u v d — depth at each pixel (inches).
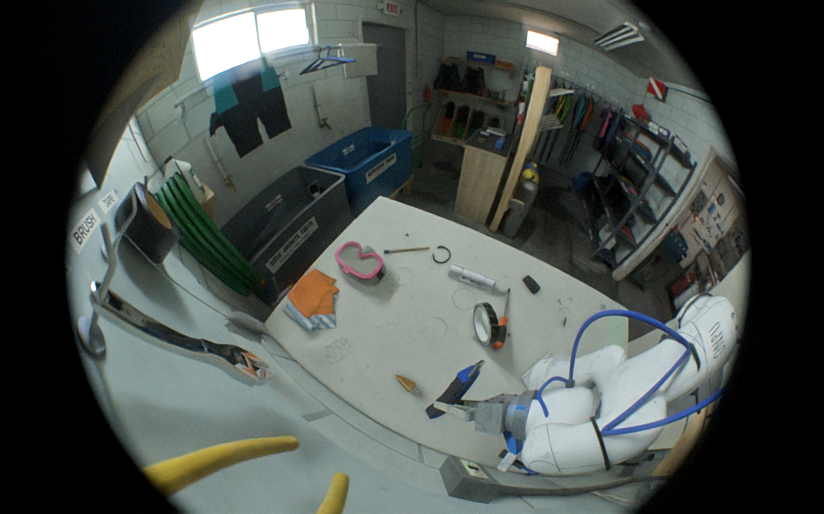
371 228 28.78
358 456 6.96
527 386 15.60
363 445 8.67
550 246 71.38
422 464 8.99
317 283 22.62
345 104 58.75
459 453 12.35
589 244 72.20
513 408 7.51
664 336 2.79
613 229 51.71
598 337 17.46
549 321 19.81
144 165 7.51
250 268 21.06
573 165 101.10
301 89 40.57
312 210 43.05
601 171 88.12
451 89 95.01
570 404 5.21
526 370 16.83
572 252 69.44
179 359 3.03
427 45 70.42
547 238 73.97
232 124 22.67
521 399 7.43
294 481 2.45
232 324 8.35
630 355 31.11
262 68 19.85
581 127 69.79
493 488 5.03
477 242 27.01
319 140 58.87
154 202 4.60
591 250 70.04
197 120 19.72
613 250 64.14
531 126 39.44
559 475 7.85
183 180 10.24
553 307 20.81
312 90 43.96
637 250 45.78
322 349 18.84
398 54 64.06
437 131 132.50
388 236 27.81
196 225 12.22
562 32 31.52
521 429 6.17
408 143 66.62
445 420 14.64
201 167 27.42
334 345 19.17
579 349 17.12
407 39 59.03
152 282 3.79
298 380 13.32
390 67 66.59
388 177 66.76
